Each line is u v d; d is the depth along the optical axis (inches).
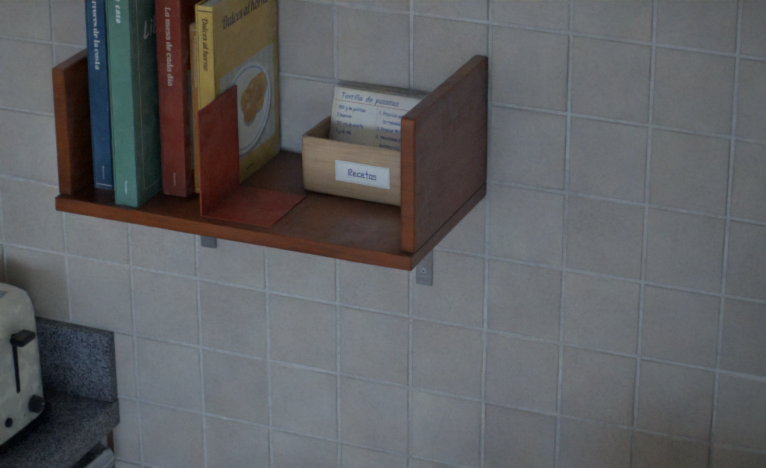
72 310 118.28
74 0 110.98
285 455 116.16
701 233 101.95
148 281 115.54
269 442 116.34
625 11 99.43
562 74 101.82
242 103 104.16
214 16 99.98
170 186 103.81
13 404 112.85
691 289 103.29
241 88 103.80
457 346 109.48
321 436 114.87
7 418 112.49
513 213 105.50
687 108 99.95
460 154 101.25
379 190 102.51
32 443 114.28
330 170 103.27
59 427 115.91
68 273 117.56
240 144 104.65
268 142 107.58
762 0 96.61
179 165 103.18
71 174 103.63
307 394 114.15
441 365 110.26
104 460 118.06
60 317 118.80
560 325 106.81
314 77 107.19
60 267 117.54
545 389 108.37
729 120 99.34
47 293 118.55
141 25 100.18
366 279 110.15
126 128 101.20
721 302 102.91
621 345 105.79
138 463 120.47
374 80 105.86
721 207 101.07
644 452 107.44
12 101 114.81
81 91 103.30
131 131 101.15
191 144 103.31
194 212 102.05
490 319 108.17
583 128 102.41
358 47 105.55
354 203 102.95
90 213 103.34
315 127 104.41
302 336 112.94
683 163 101.03
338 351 112.49
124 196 102.64
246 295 113.39
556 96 102.36
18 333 111.68
